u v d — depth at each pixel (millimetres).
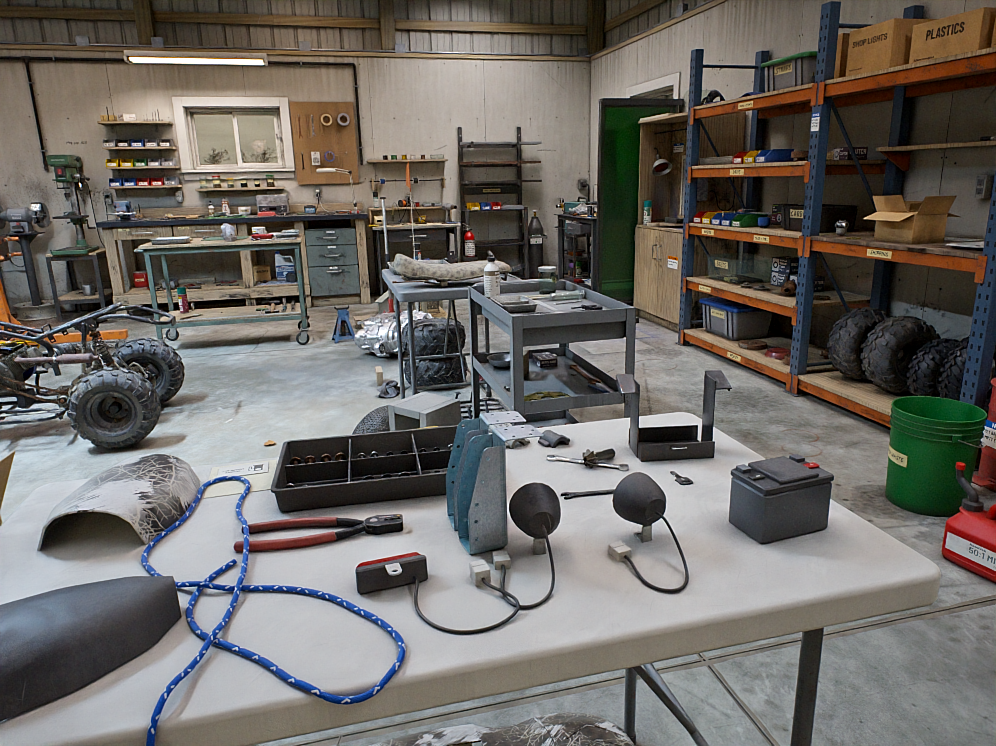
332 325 6105
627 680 1485
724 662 1788
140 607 736
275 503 1053
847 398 3518
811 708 900
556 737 1358
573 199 8102
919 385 3223
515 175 7860
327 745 1551
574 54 7881
